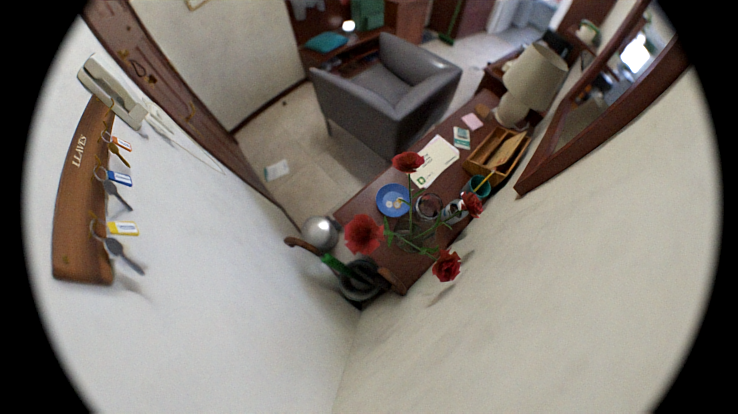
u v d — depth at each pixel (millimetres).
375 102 944
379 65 1426
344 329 602
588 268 101
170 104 502
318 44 1445
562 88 821
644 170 75
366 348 404
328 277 1082
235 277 325
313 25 1420
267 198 1234
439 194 721
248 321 259
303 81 1924
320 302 641
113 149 127
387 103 964
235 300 272
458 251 525
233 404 112
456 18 1960
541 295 136
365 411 168
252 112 1764
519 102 672
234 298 274
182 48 778
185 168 401
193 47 843
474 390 105
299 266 777
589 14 476
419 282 597
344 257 1432
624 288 57
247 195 850
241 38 1087
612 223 99
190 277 210
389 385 199
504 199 514
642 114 87
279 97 1867
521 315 140
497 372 105
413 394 152
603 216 115
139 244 146
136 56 298
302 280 671
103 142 116
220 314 215
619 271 68
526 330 119
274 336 285
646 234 56
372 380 240
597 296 76
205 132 825
